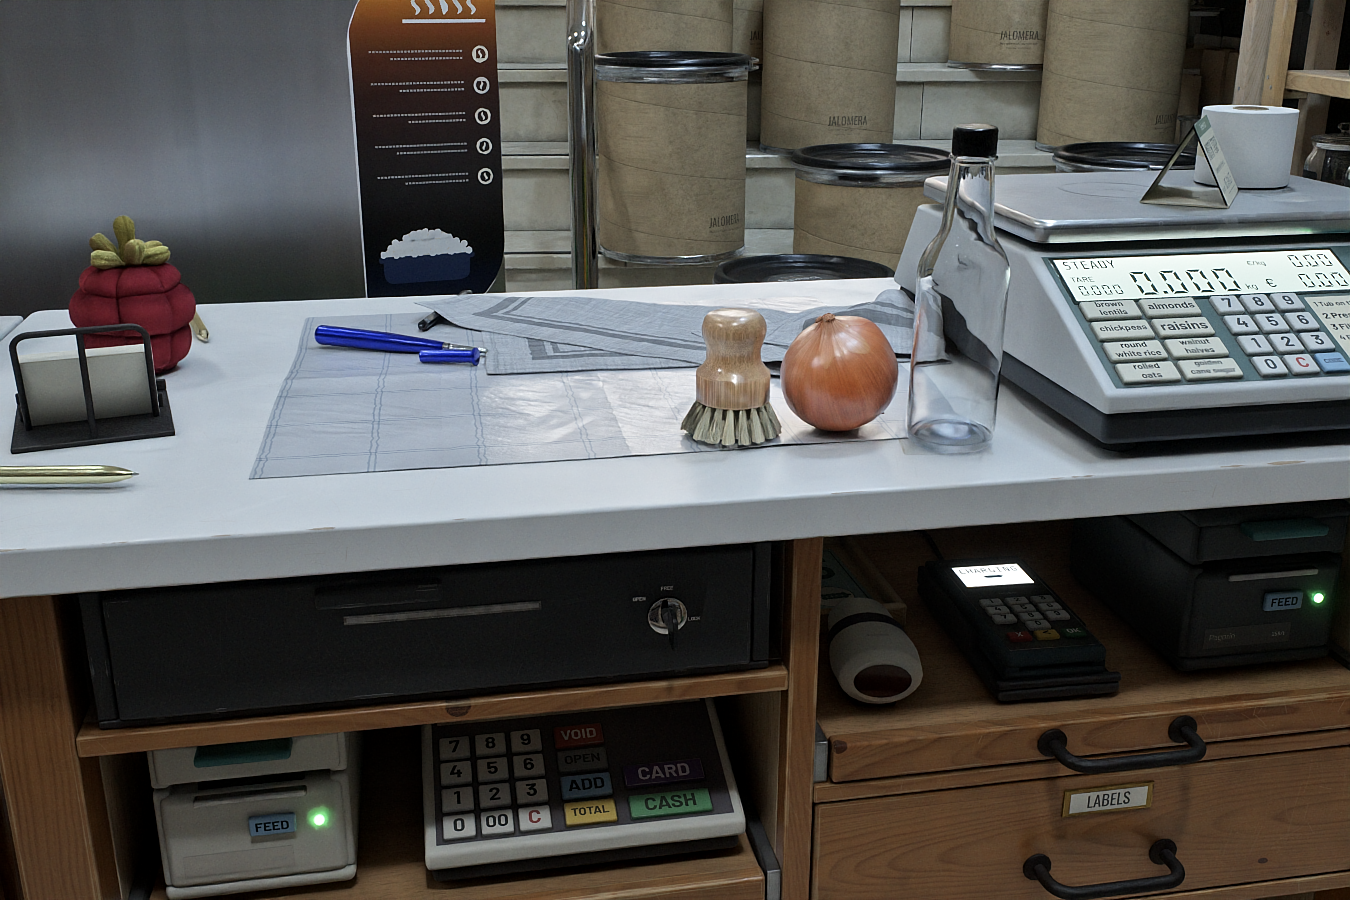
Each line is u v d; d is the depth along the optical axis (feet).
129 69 4.650
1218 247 3.134
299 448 2.868
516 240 10.276
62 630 2.606
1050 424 3.044
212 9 4.692
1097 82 10.308
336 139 4.984
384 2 4.902
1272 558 3.249
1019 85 11.464
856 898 3.144
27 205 4.656
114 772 2.937
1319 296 3.030
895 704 3.179
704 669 2.886
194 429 2.995
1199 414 2.799
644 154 9.204
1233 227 3.111
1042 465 2.787
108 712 2.661
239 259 4.982
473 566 2.707
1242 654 3.293
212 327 3.865
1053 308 2.936
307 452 2.844
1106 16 10.137
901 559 3.972
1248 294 3.009
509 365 3.458
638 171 9.260
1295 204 3.258
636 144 9.206
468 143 5.176
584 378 3.373
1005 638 3.229
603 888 3.024
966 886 3.194
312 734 2.740
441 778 3.127
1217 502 2.815
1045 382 3.024
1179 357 2.825
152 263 3.342
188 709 2.672
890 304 3.667
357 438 2.931
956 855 3.158
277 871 2.973
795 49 10.190
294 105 4.892
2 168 4.593
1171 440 2.941
